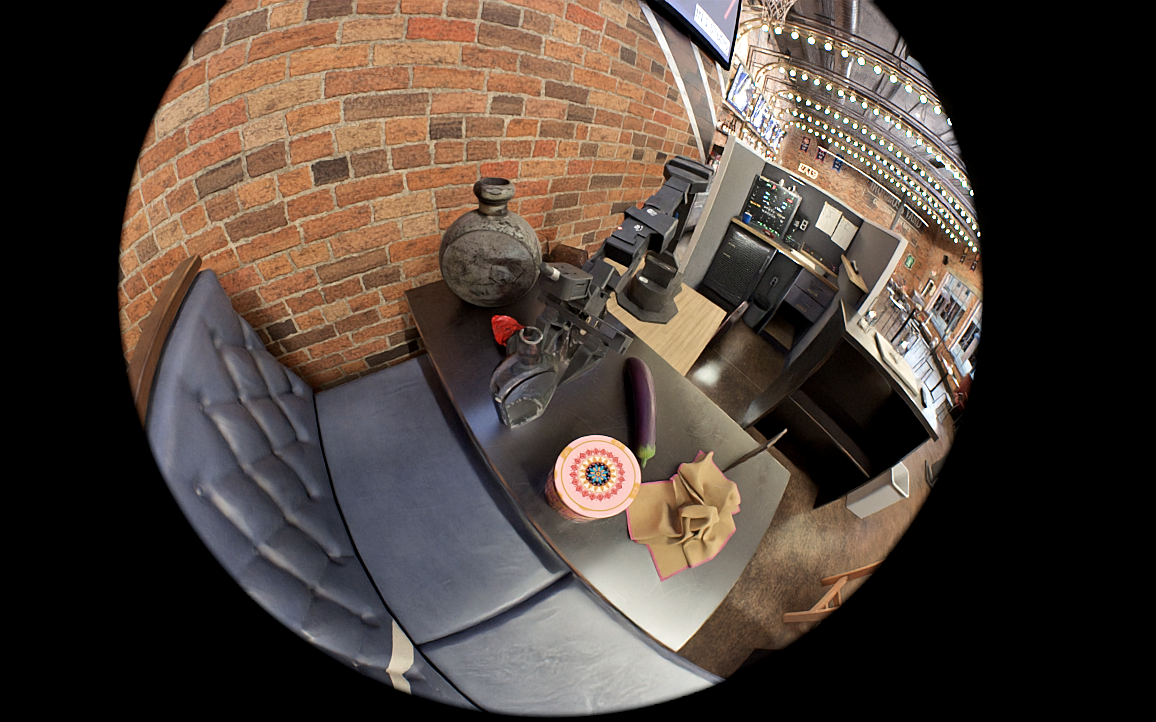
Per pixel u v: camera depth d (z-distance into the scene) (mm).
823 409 977
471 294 552
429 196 742
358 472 470
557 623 267
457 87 587
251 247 431
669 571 215
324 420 542
